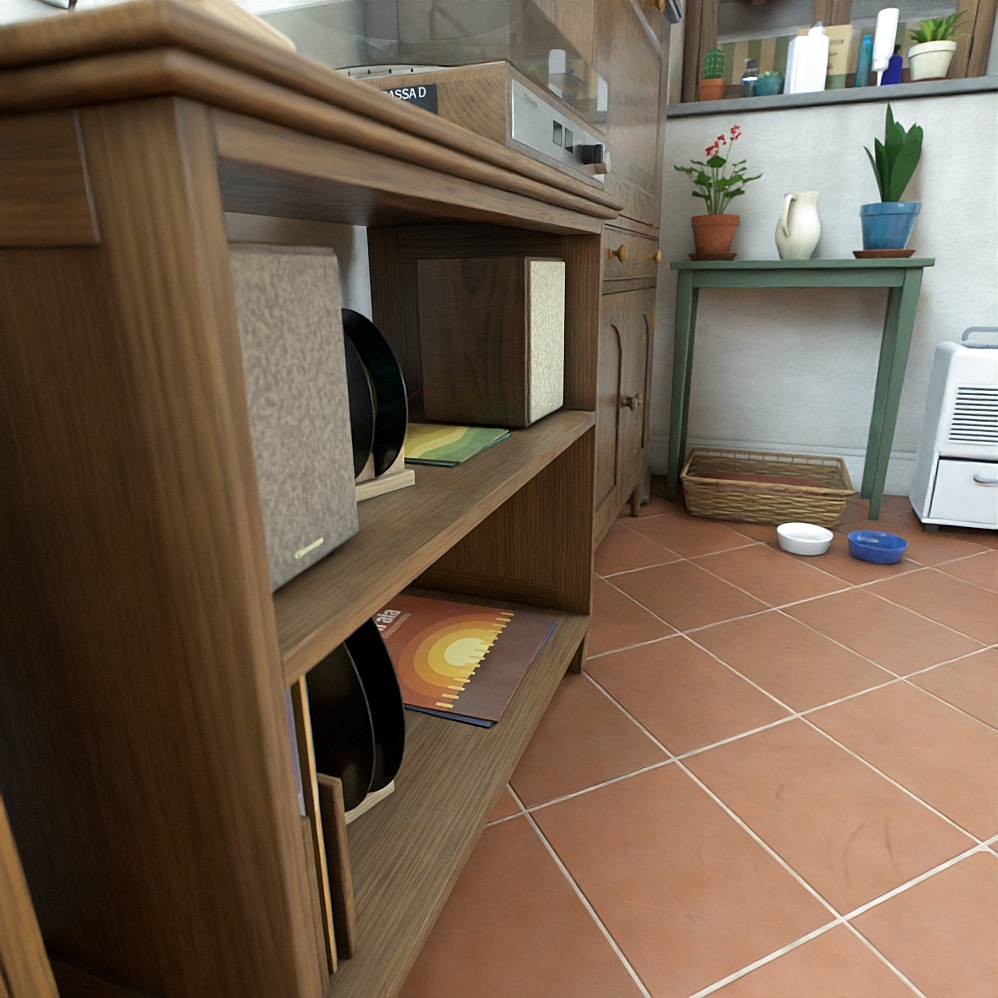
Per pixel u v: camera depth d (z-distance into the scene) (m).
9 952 0.377
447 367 1.002
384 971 0.611
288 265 0.456
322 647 0.447
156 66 0.278
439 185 0.536
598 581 1.637
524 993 0.704
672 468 2.172
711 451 2.324
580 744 1.074
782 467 2.252
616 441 1.578
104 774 0.479
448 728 0.935
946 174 1.956
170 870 0.485
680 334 2.041
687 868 0.850
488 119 0.674
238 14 0.361
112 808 0.488
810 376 2.230
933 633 1.387
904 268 1.806
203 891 0.479
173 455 0.360
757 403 2.311
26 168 0.339
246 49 0.301
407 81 0.690
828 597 1.545
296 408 0.478
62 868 0.536
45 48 0.286
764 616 1.463
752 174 2.121
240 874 0.447
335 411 0.527
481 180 0.596
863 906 0.798
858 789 0.975
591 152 0.909
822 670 1.265
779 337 2.228
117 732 0.459
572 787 0.984
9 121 0.334
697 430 2.405
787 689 1.210
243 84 0.311
